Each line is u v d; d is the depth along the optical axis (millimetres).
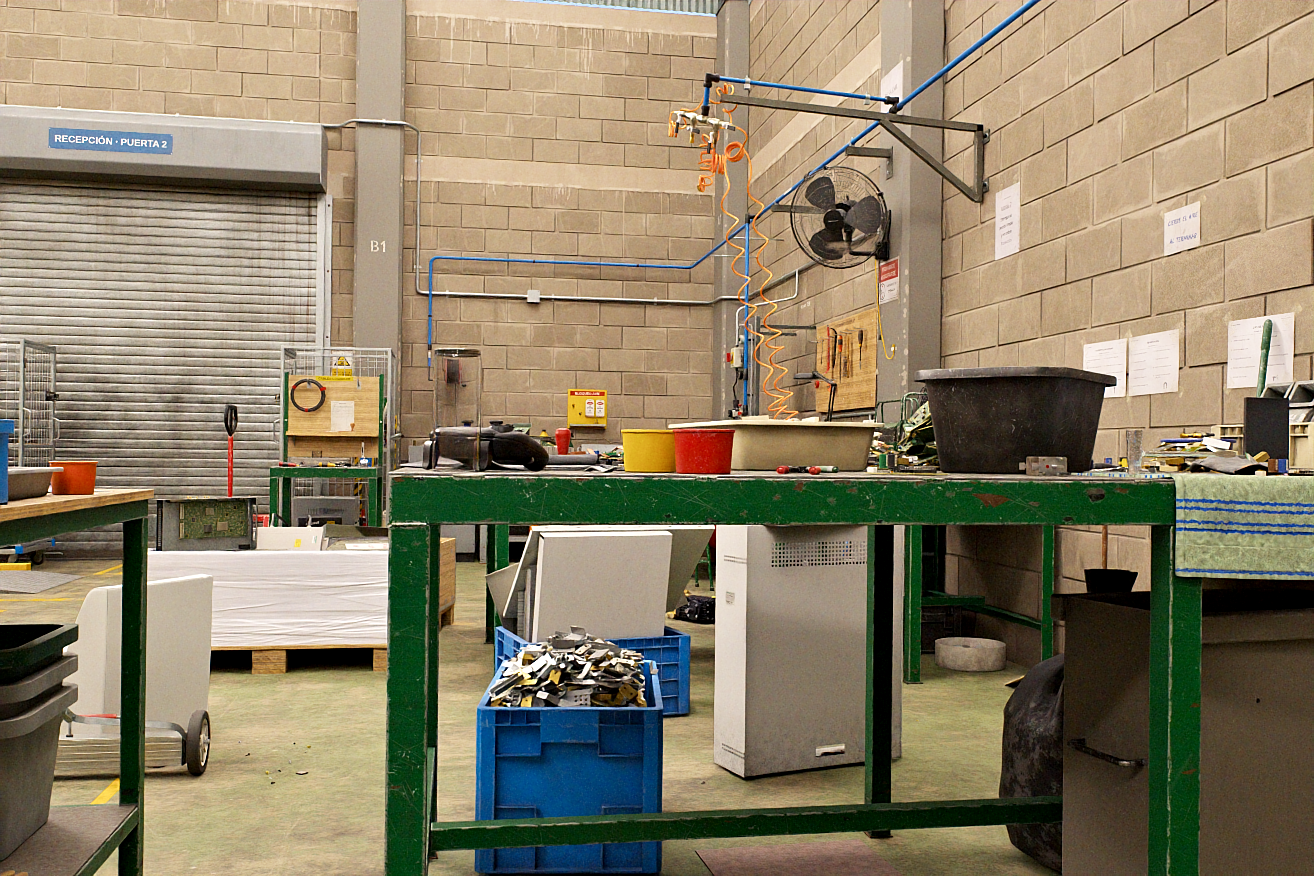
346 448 7803
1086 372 1961
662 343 10303
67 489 2102
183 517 4803
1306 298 3432
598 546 3870
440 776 3263
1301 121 3460
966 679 4782
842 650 3396
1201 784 1852
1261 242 3625
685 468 1574
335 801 3020
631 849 2519
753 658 3264
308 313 9711
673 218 10323
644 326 10281
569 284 10160
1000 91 5387
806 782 3246
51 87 9430
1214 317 3843
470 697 4316
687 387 10343
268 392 9654
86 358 9408
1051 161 4912
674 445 1670
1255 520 1642
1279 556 1649
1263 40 3629
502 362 10059
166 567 4659
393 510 1447
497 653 4160
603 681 2671
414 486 1451
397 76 9700
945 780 3284
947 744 3696
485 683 4581
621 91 10244
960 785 3235
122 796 2404
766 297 9416
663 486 1506
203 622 3661
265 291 9651
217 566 4691
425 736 1453
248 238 9628
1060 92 4852
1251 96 3679
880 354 6272
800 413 8438
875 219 5971
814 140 8189
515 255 10078
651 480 1504
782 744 3306
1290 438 2700
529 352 10098
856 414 7195
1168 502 1632
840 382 7372
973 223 5653
